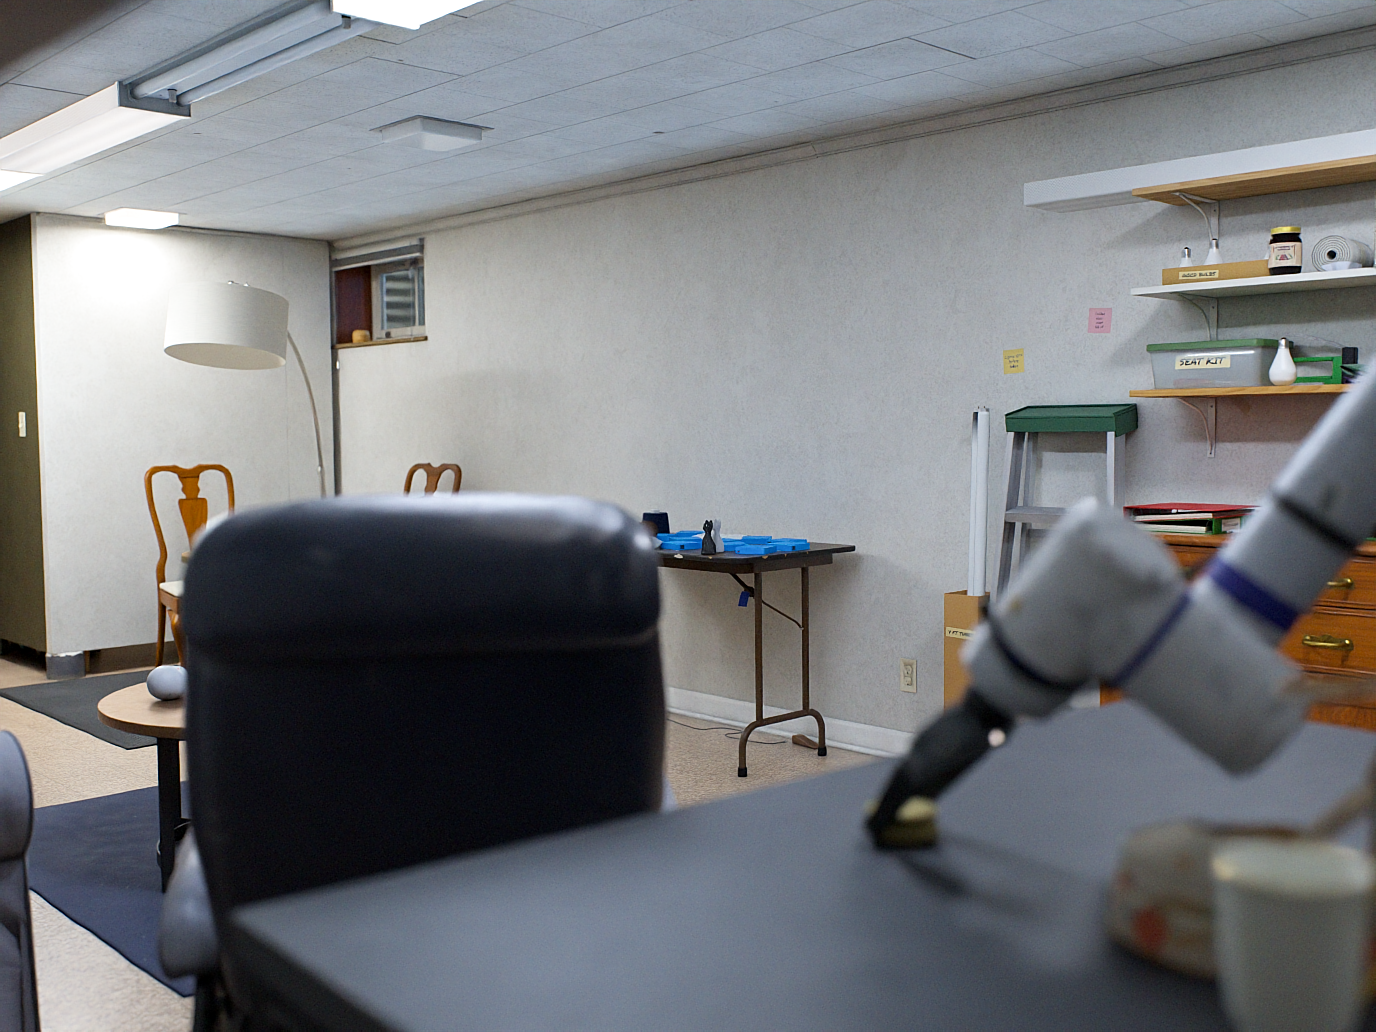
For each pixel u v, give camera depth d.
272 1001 1.040
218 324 5.680
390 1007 0.891
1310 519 1.142
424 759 1.526
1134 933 0.961
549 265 6.040
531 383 6.176
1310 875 0.820
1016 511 4.211
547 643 1.488
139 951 3.034
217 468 6.675
